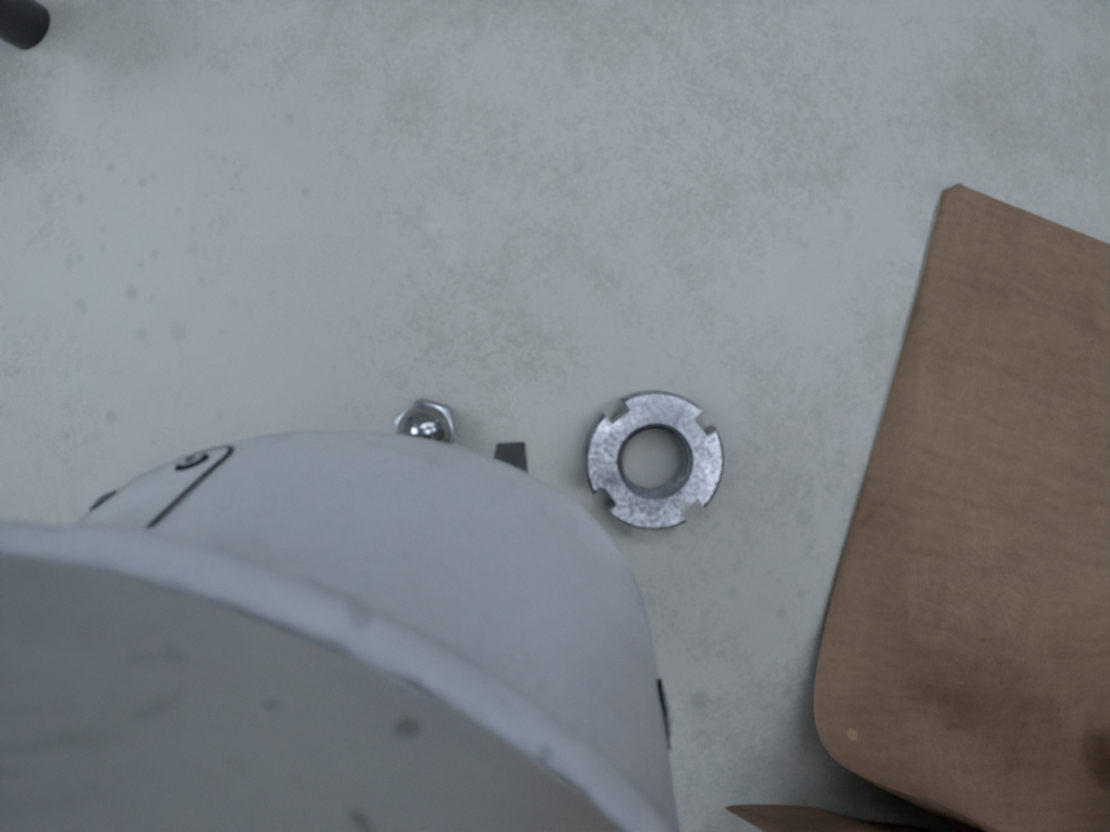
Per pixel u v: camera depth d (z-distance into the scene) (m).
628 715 0.060
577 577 0.072
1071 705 0.164
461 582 0.062
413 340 0.159
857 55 0.154
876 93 0.154
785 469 0.161
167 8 0.152
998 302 0.154
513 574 0.066
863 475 0.161
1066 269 0.153
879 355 0.159
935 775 0.161
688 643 0.164
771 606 0.164
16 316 0.158
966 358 0.156
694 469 0.153
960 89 0.154
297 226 0.157
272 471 0.073
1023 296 0.154
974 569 0.156
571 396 0.160
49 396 0.160
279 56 0.153
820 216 0.157
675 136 0.155
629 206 0.157
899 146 0.155
